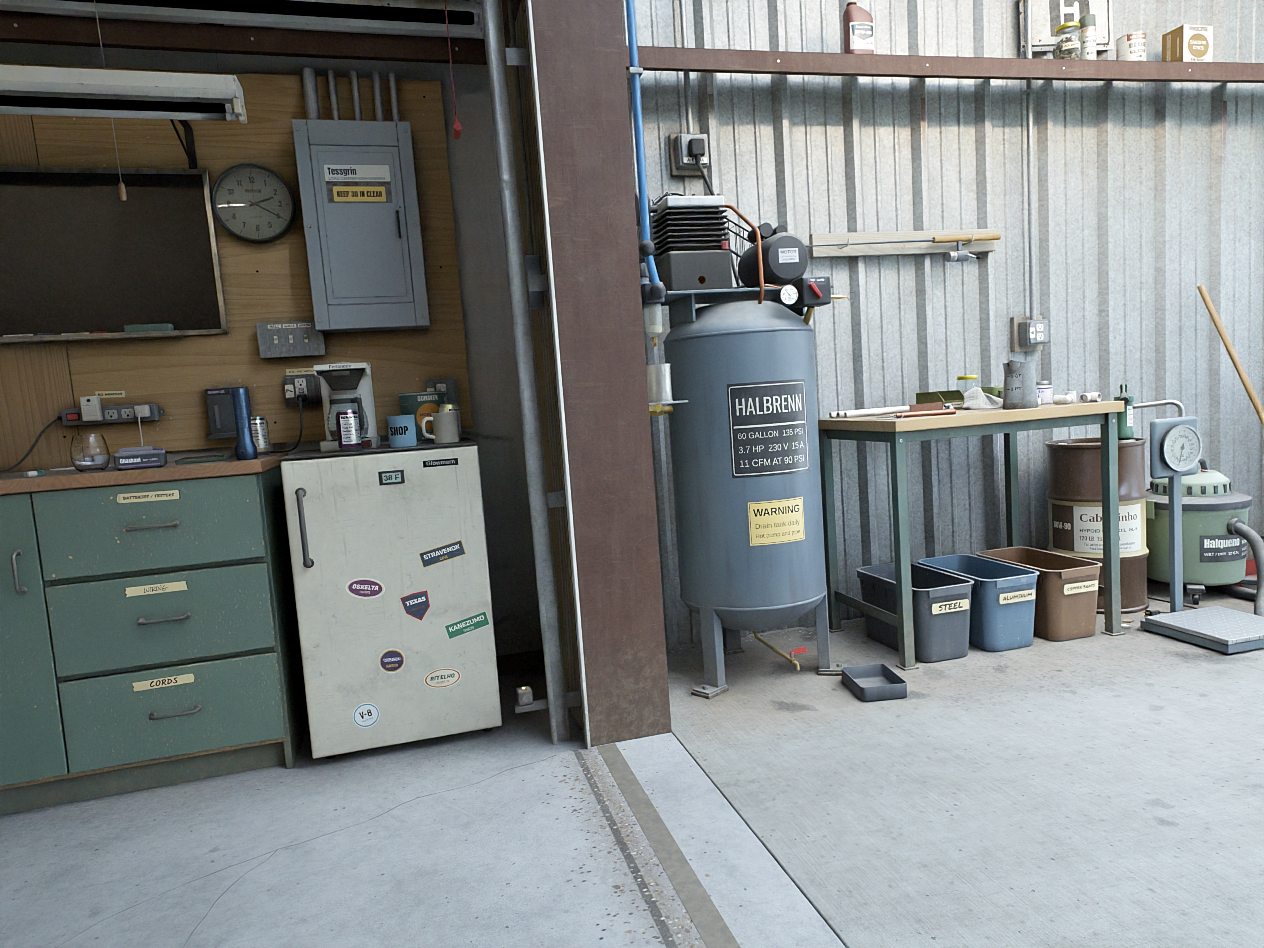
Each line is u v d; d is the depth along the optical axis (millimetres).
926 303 3475
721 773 2191
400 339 2900
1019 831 1827
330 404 2563
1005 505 3685
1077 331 3716
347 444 2426
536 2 2222
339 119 2753
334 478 2352
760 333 2605
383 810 2126
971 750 2228
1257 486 4046
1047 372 3669
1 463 2621
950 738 2309
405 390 2917
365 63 2860
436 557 2440
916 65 3163
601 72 2280
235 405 2358
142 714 2294
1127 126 3696
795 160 3308
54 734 2243
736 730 2459
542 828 1976
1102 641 3032
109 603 2253
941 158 3473
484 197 2989
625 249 2333
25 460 2636
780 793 2062
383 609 2413
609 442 2362
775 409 2634
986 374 3592
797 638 3308
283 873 1871
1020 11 3479
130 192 2645
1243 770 2038
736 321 2620
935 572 3140
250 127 2732
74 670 2243
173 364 2723
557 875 1777
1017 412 2888
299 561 2344
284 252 2784
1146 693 2536
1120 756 2144
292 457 2320
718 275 2725
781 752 2291
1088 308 3722
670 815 1993
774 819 1942
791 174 3280
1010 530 3562
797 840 1847
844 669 2791
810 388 2730
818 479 2790
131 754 2294
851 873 1711
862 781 2096
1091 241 3699
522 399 2340
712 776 2177
